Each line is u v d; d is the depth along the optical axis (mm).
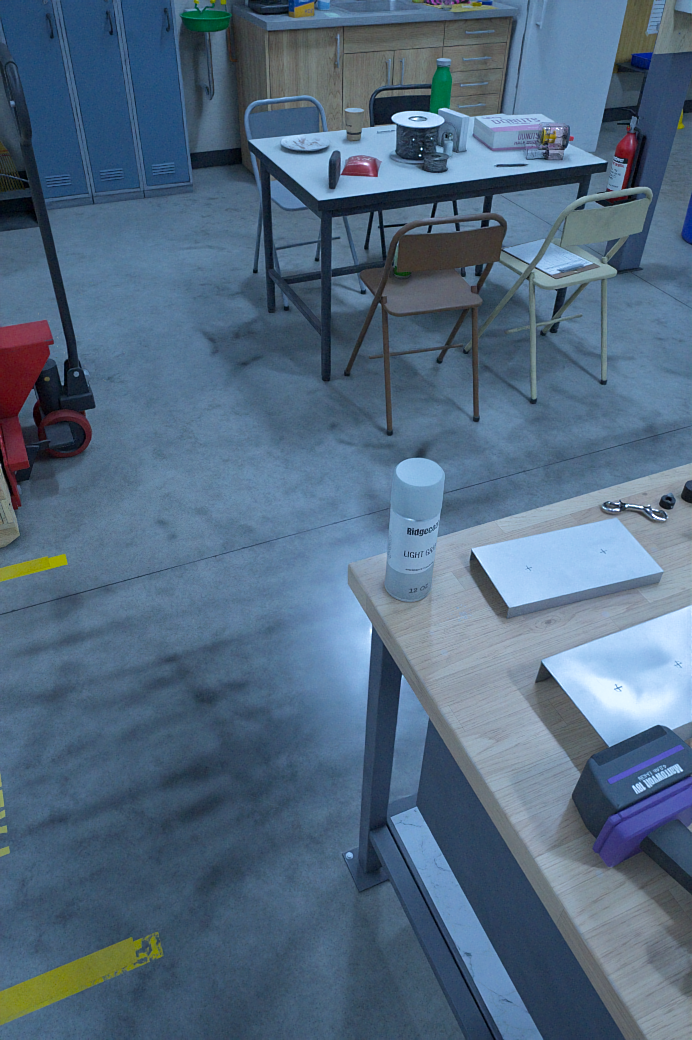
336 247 4256
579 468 2779
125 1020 1461
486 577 1113
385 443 2876
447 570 1123
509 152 3126
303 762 1875
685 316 3696
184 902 1624
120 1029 1449
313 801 1800
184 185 4824
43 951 1549
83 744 1903
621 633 983
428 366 3304
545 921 959
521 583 1075
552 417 3024
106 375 3207
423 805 1280
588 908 769
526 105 5099
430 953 1371
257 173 3553
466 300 2754
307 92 4655
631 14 5800
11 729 1931
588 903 772
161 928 1585
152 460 2775
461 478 2724
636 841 770
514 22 4917
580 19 4891
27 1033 1442
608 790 781
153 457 2788
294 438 2891
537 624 1048
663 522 1211
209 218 4551
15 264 4021
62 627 2183
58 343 3403
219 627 2192
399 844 1519
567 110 5240
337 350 3395
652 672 937
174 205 4703
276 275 3460
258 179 3558
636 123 3618
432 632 1034
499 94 5148
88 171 4559
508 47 4980
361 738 1928
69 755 1879
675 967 729
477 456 2824
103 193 4664
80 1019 1461
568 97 5185
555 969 967
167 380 3185
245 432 2915
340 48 4579
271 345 3420
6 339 2498
